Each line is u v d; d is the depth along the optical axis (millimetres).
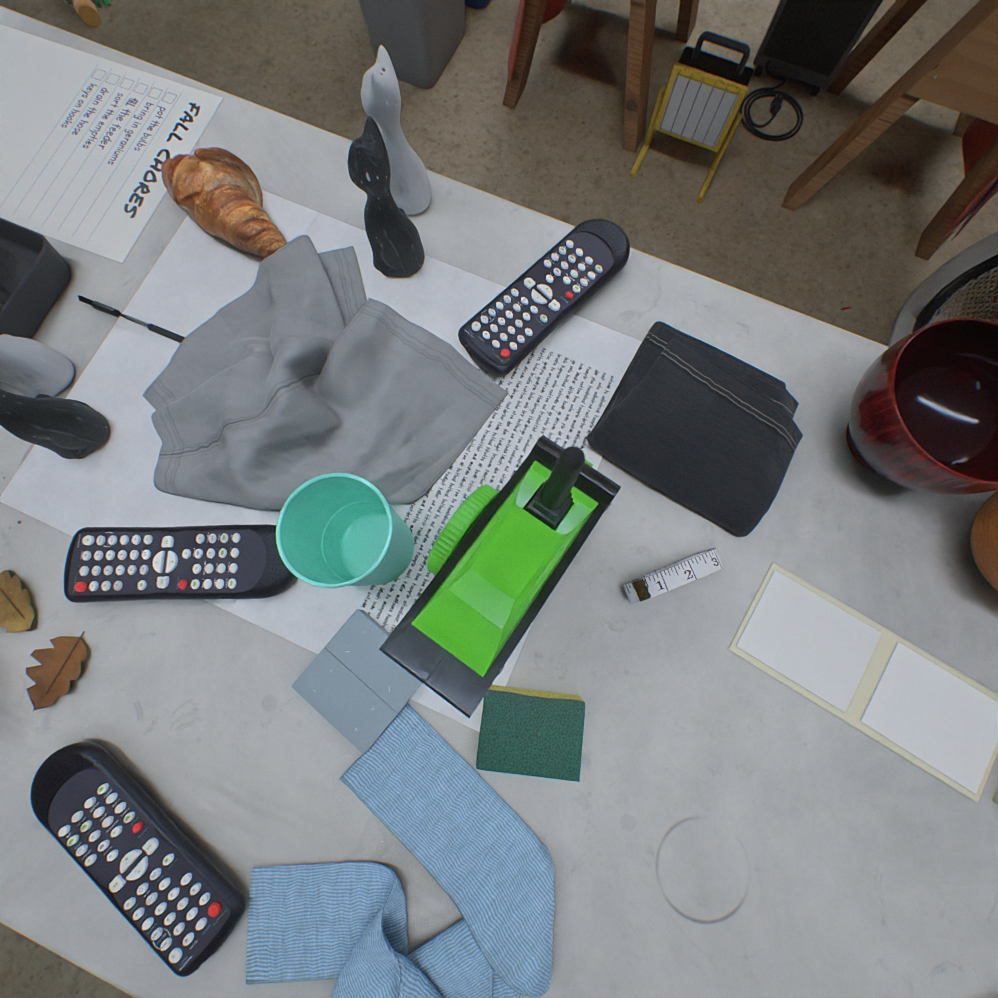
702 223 1287
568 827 334
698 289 416
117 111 450
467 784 335
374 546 368
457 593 173
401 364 397
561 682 352
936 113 1359
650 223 1287
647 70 1178
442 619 173
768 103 1364
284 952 316
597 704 349
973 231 1284
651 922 323
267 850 331
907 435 305
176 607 362
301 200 432
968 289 976
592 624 360
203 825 334
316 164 440
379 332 386
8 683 352
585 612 362
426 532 373
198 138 445
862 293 1247
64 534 373
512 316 385
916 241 1278
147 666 354
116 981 316
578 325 408
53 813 317
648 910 324
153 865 311
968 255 912
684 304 413
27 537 373
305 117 1353
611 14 1427
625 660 355
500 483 381
